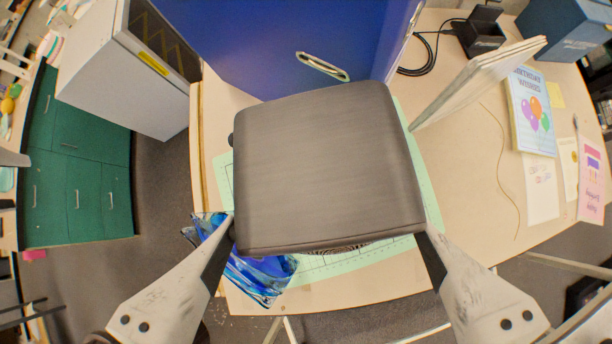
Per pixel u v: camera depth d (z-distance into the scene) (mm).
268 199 99
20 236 444
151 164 1374
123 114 912
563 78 303
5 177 461
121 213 1146
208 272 85
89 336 576
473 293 59
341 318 1120
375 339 1076
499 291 56
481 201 296
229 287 314
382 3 70
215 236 104
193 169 375
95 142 1000
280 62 176
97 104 742
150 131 1176
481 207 295
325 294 301
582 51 248
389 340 1066
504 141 303
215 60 266
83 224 828
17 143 499
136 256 1290
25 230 483
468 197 300
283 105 113
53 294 1335
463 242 290
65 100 592
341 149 99
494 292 56
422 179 309
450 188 305
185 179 1329
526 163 293
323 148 101
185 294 70
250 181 103
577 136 280
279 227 94
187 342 60
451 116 320
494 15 270
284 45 145
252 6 115
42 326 965
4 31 873
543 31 263
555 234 265
